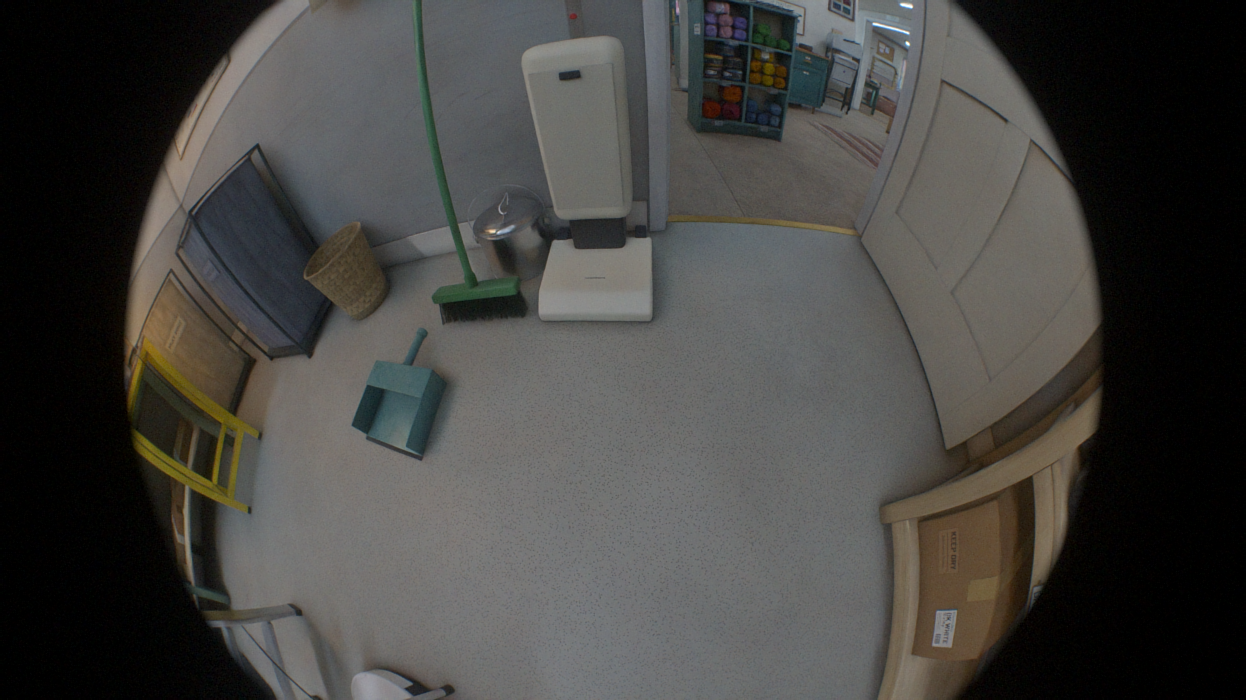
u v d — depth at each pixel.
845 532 0.473
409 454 0.649
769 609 0.417
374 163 0.694
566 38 0.480
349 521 0.541
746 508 0.546
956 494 0.256
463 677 0.345
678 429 0.654
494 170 0.813
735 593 0.451
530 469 0.628
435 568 0.500
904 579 0.314
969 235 0.385
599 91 0.448
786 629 0.381
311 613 0.340
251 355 0.957
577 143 0.552
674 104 2.073
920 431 0.553
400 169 0.743
